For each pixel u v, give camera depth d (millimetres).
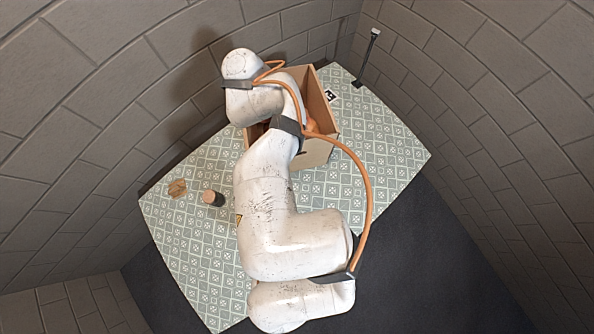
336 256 187
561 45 349
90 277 1043
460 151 1158
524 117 614
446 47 787
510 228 996
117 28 356
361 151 952
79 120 438
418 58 1003
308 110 990
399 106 1472
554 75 416
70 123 416
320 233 194
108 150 623
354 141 969
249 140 631
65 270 777
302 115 280
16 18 173
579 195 497
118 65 438
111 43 372
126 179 825
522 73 523
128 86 523
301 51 1107
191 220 845
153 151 870
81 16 266
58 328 610
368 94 1068
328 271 194
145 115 680
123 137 654
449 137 1188
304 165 862
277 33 858
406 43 995
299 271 186
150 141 807
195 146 1131
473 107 870
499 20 480
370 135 980
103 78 425
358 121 1007
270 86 292
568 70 367
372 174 914
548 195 648
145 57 497
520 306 1170
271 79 294
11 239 403
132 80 520
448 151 1273
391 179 905
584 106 369
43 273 631
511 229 990
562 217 607
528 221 829
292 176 914
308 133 249
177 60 611
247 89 304
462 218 1499
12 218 377
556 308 797
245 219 207
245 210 212
